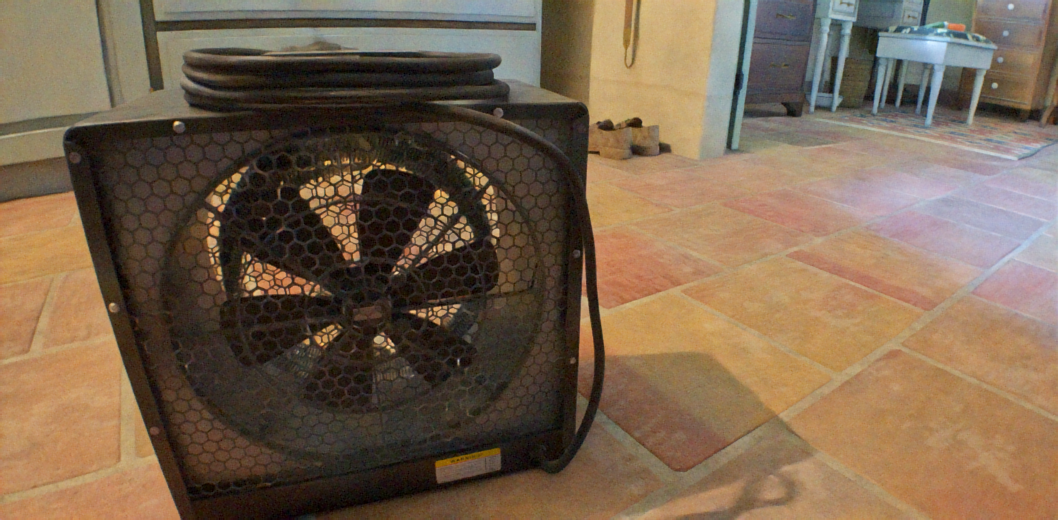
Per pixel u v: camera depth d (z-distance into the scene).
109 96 1.100
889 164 1.685
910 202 1.276
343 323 0.376
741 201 1.217
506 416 0.436
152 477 0.412
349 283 0.376
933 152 1.935
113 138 0.268
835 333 0.684
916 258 0.937
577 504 0.422
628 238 0.975
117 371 0.539
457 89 0.311
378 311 0.358
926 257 0.943
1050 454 0.467
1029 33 3.026
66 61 1.026
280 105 0.285
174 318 0.313
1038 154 2.084
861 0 3.141
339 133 0.315
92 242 0.281
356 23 1.390
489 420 0.420
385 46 1.429
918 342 0.667
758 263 0.889
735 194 1.270
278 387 0.359
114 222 0.290
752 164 1.578
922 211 1.211
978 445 0.485
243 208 0.374
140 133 0.272
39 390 0.494
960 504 0.418
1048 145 2.316
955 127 2.595
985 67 2.560
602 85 1.876
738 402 0.548
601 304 0.735
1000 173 1.671
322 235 0.359
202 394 0.343
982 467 0.457
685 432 0.505
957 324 0.713
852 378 0.592
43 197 1.075
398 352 0.384
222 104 0.295
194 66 0.280
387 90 0.286
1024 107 3.134
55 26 0.992
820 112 2.828
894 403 0.549
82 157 0.265
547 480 0.445
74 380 0.517
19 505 0.356
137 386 0.316
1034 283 0.849
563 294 0.414
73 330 0.604
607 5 1.783
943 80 3.850
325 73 0.276
